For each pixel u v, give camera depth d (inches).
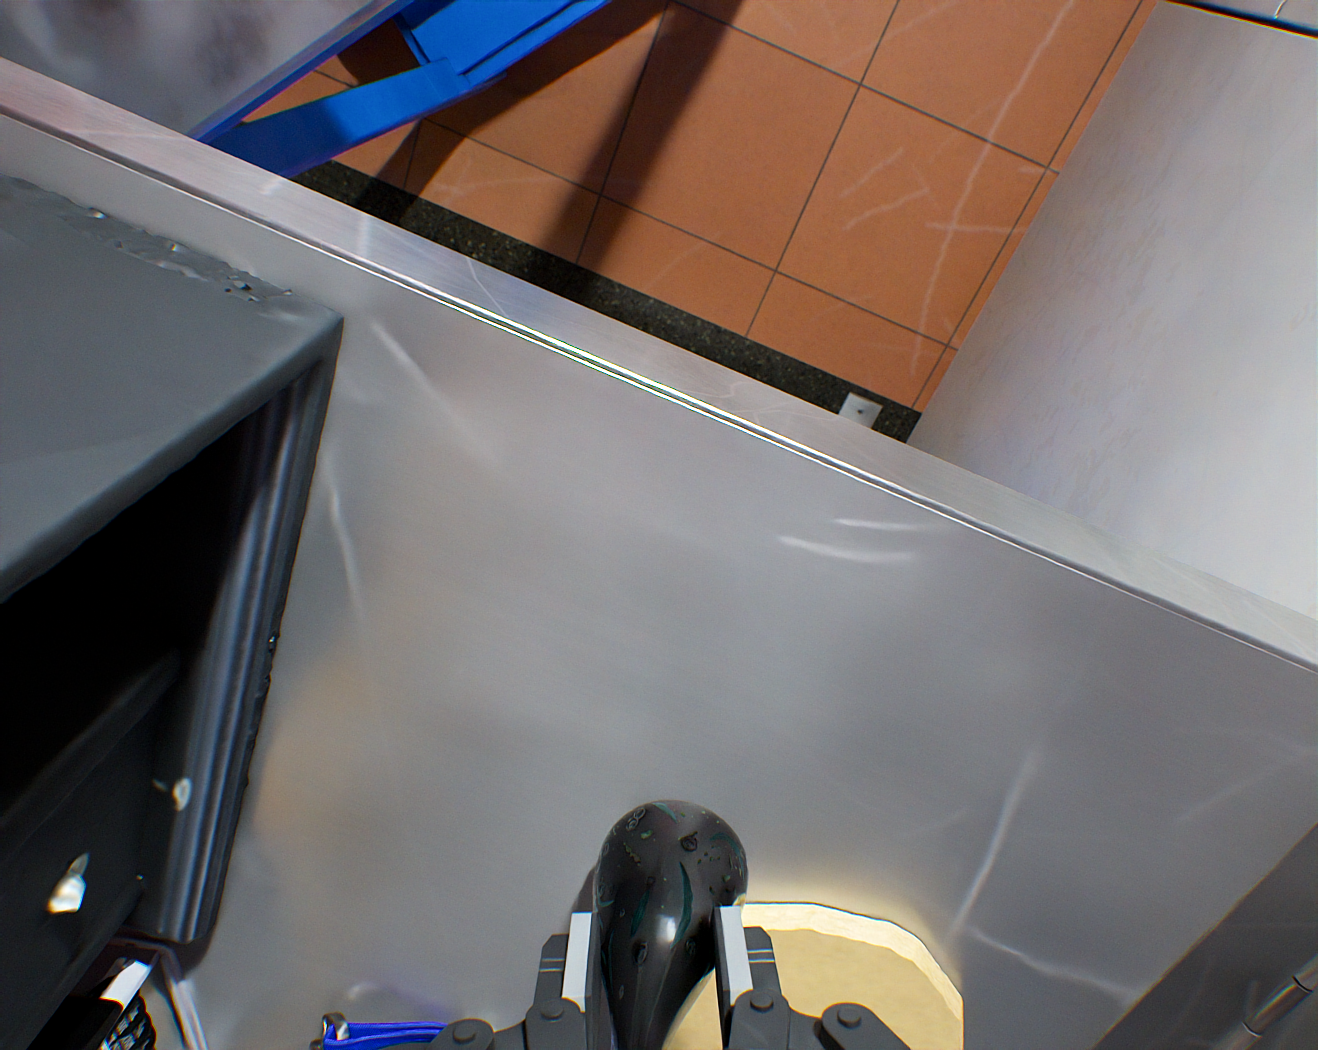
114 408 7.52
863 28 40.18
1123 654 10.60
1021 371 33.19
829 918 12.70
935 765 11.60
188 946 15.05
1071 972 12.79
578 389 10.08
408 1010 15.02
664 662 11.47
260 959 14.96
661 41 41.42
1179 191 26.92
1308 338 18.72
